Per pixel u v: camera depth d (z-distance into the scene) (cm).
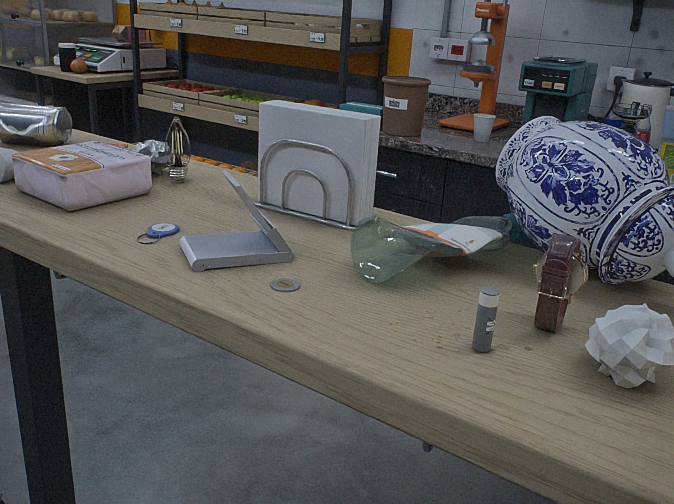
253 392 225.2
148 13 292.6
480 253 70.5
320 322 53.6
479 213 193.7
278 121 76.9
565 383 47.0
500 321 55.6
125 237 69.0
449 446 43.8
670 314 58.8
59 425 118.1
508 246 73.1
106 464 187.5
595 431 41.8
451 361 49.0
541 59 188.2
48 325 110.7
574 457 39.3
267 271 62.8
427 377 46.7
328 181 75.6
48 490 119.9
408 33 253.0
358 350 49.7
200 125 333.5
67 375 228.5
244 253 63.6
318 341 50.7
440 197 199.9
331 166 74.8
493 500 182.7
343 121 72.3
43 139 101.7
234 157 325.5
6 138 102.5
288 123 76.3
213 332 55.2
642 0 203.4
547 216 62.1
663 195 57.9
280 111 76.4
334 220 76.9
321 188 76.4
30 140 102.9
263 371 238.0
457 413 43.0
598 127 63.0
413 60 254.8
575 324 55.9
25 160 77.7
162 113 347.8
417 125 204.3
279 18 251.5
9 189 82.3
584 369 49.0
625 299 61.3
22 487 177.2
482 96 230.9
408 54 255.3
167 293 57.6
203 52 318.7
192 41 321.0
